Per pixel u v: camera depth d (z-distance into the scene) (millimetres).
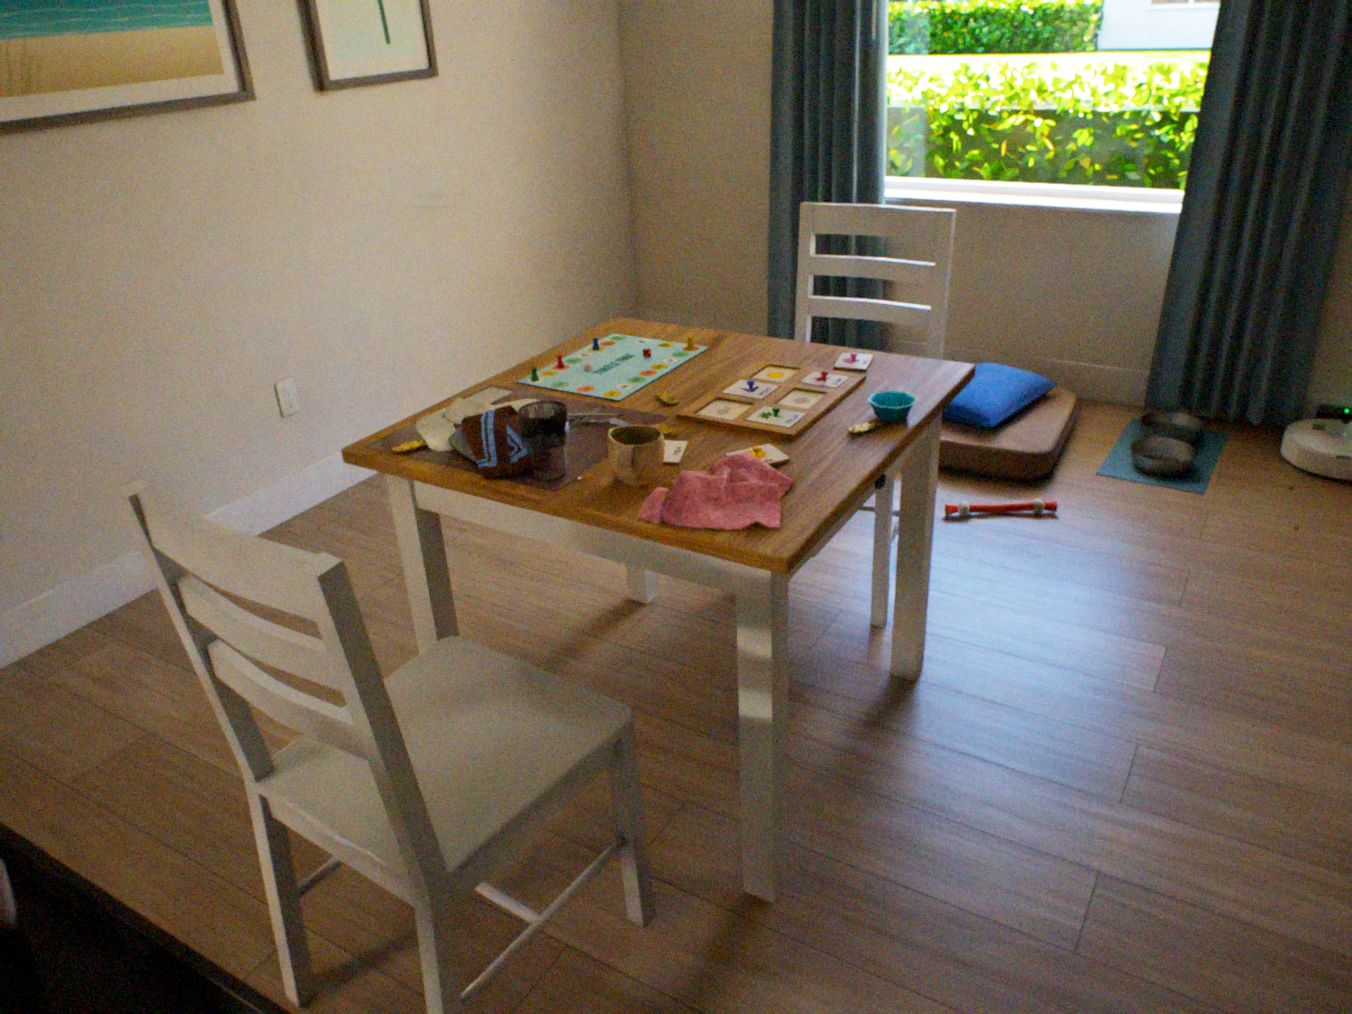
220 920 1850
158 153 2713
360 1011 1669
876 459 1712
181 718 2391
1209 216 3327
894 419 1845
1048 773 2090
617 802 1676
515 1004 1668
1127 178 5423
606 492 1648
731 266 4490
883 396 1891
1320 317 3351
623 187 4552
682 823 2014
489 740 1566
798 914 1803
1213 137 3254
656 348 2290
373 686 1150
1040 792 2042
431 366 3744
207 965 755
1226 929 1729
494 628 2673
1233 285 3435
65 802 2150
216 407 3013
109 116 2557
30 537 2621
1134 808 1990
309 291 3217
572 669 2493
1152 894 1803
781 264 4237
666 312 4751
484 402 1996
